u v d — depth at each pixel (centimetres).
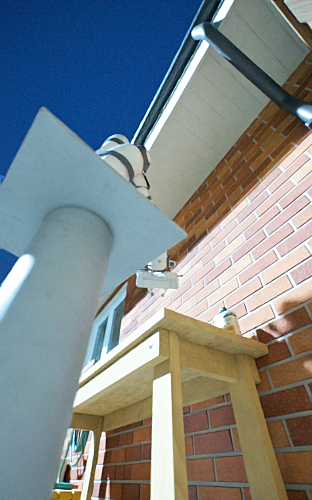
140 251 52.1
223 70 140.8
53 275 31.4
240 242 119.9
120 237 49.2
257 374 78.7
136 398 128.0
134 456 124.6
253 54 135.6
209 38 124.3
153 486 49.3
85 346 30.9
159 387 61.6
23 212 45.0
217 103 153.0
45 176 39.6
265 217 110.9
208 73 141.9
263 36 130.3
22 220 46.4
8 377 21.8
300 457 62.0
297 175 103.7
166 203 208.7
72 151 36.6
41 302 28.1
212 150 174.7
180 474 46.6
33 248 35.5
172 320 65.5
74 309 30.4
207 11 150.5
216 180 172.7
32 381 22.6
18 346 23.9
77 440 205.6
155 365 67.2
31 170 38.9
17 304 27.3
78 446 174.3
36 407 21.7
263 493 58.3
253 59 137.1
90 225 41.9
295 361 72.6
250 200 126.5
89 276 35.7
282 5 93.8
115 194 41.9
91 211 44.5
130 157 66.3
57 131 34.5
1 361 22.5
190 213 189.9
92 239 40.3
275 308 86.4
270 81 122.1
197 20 154.1
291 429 66.3
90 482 139.2
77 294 32.0
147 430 123.8
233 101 152.0
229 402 87.6
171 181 193.7
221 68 140.2
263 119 148.9
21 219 46.3
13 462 18.7
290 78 140.7
